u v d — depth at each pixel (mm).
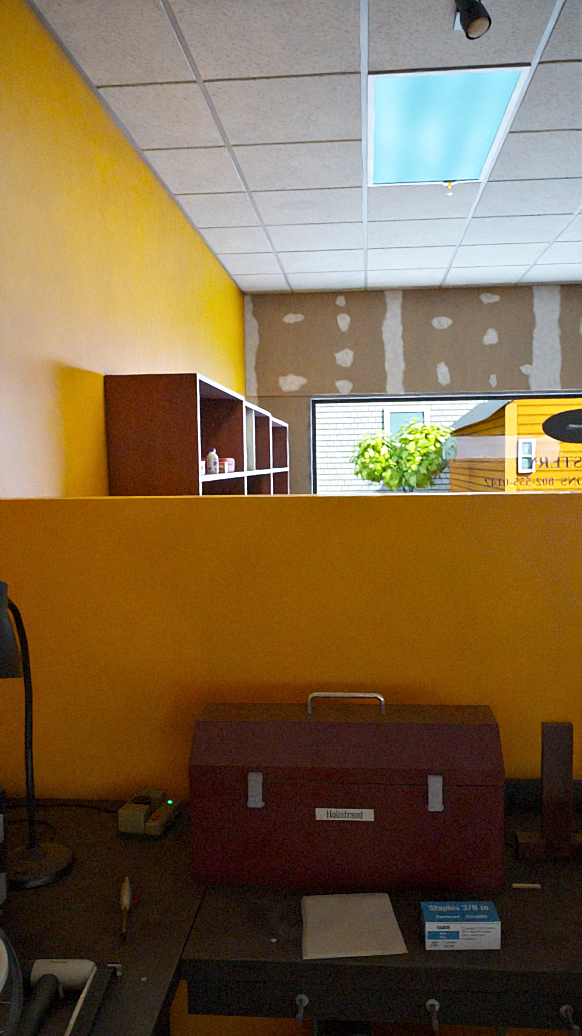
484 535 1850
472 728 1554
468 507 1848
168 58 2780
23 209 2388
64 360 2702
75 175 2821
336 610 1892
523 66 2870
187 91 3029
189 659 1930
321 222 4722
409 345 6645
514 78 2970
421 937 1375
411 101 3148
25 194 2403
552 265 5867
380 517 1866
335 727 1575
